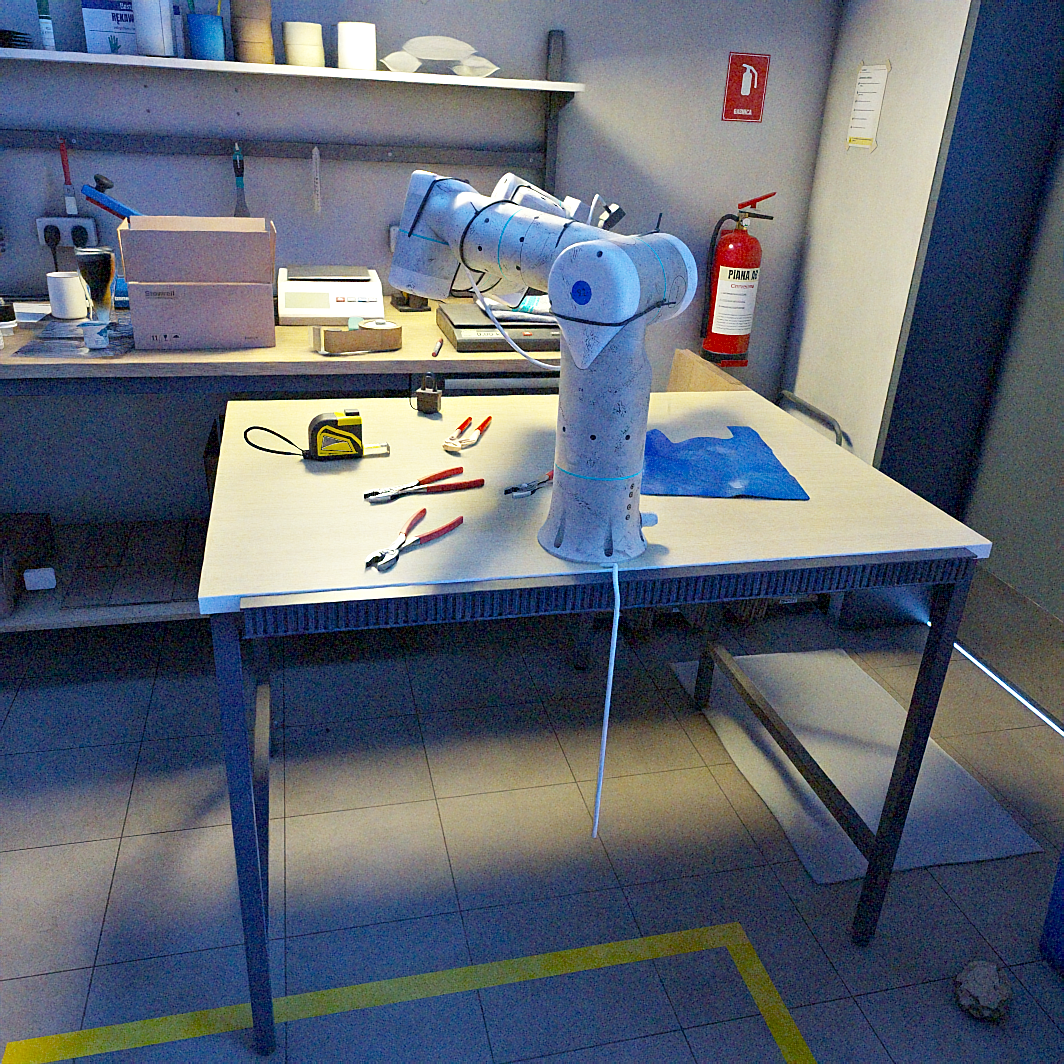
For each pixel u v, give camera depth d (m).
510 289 1.793
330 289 2.403
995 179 2.405
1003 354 2.610
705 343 2.973
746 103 2.794
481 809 2.098
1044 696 2.527
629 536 1.319
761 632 2.884
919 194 2.454
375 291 2.426
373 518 1.407
